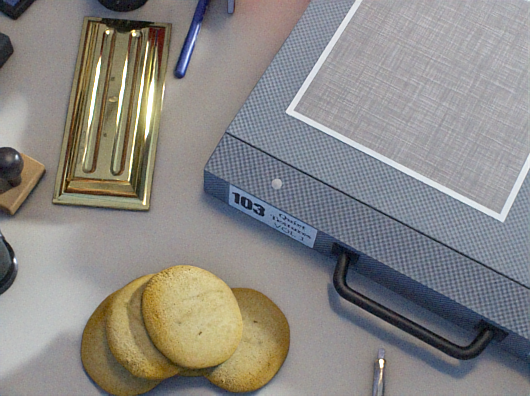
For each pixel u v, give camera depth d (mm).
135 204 770
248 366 709
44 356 718
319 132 756
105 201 770
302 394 715
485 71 787
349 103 768
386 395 717
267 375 711
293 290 750
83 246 758
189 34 839
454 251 717
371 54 789
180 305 699
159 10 860
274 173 740
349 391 717
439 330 741
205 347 694
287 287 751
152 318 690
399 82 778
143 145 790
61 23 849
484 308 704
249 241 766
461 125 763
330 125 758
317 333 736
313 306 745
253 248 764
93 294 741
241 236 768
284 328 730
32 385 708
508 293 706
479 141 758
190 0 866
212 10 862
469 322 726
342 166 743
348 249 728
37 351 720
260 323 725
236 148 747
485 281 709
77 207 772
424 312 747
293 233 758
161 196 780
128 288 707
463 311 715
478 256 716
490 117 768
